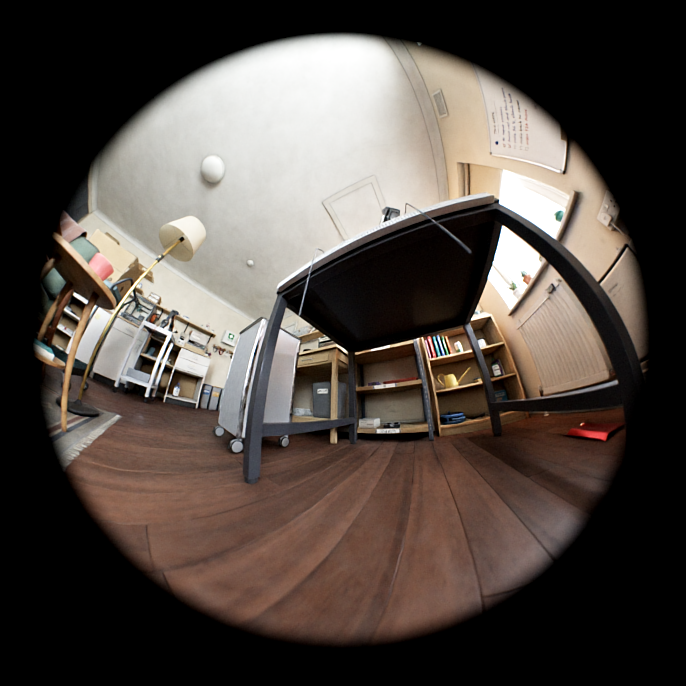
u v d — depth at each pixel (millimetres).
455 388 935
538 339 476
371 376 1658
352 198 1202
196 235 616
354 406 1087
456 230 366
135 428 247
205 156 467
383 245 435
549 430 233
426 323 960
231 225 1313
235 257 1778
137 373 694
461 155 434
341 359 1434
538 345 481
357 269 587
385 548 108
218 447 509
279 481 357
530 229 144
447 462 421
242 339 1003
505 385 829
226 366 2512
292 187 1055
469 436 660
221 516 130
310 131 546
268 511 197
